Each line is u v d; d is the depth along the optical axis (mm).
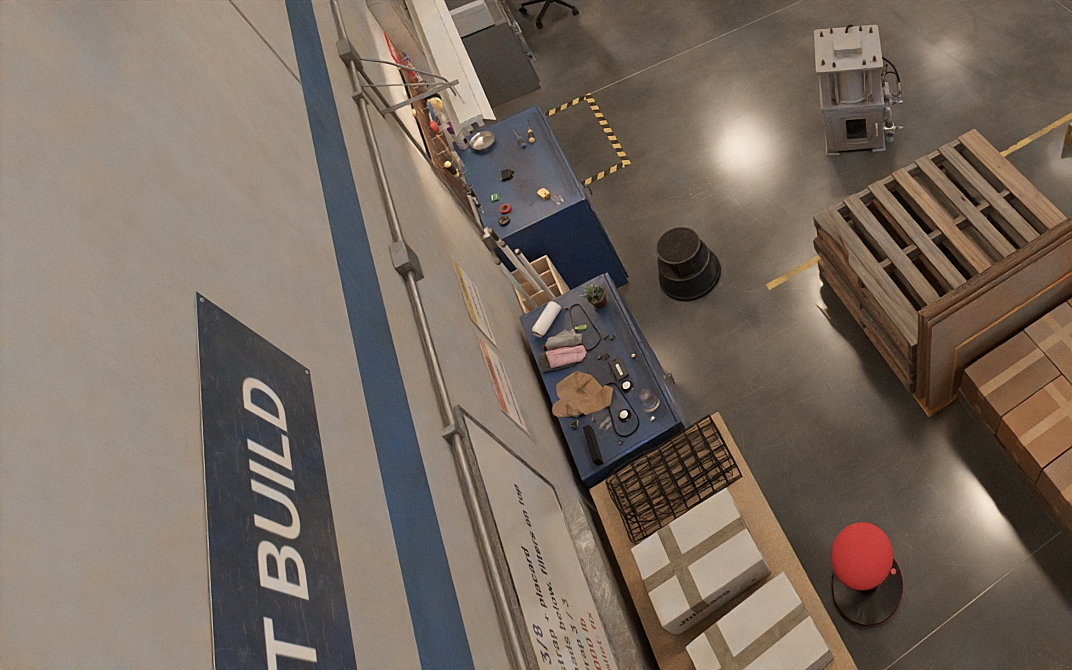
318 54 2619
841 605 3666
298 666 981
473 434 2129
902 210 4466
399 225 2407
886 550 3216
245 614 937
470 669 1435
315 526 1177
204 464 1002
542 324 3505
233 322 1243
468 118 3248
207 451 1021
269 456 1152
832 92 5211
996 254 4359
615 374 3375
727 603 2795
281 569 1046
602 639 2322
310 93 2302
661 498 3060
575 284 4666
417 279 2320
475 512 1815
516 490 2253
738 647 2499
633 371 3397
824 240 4629
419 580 1419
